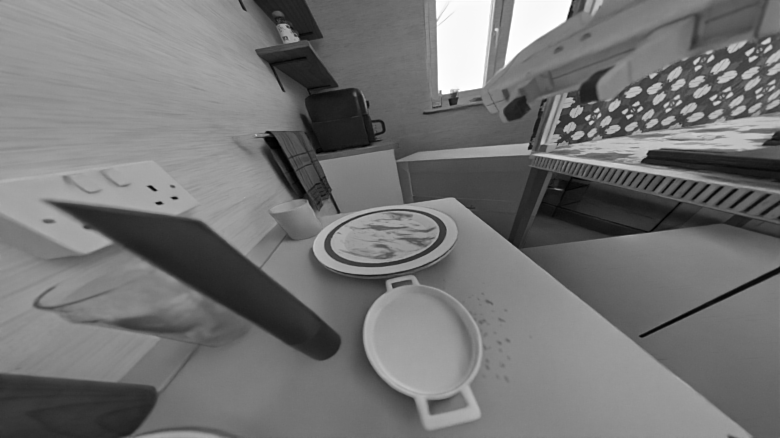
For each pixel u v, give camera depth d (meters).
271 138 0.550
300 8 0.834
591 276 0.728
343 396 0.157
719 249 0.753
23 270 0.163
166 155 0.297
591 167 0.419
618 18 0.134
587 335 0.171
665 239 0.844
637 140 0.527
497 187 0.948
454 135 1.561
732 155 0.258
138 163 0.228
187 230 0.088
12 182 0.148
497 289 0.229
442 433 0.131
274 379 0.177
